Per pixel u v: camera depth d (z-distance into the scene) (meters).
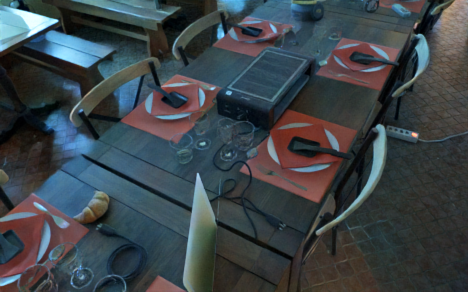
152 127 1.493
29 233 1.133
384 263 1.823
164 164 1.338
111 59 2.731
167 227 1.142
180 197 1.224
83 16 4.215
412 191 2.135
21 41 2.206
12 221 1.157
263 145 1.381
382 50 1.830
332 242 1.799
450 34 3.449
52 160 2.495
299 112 1.511
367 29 1.999
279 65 1.566
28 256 1.071
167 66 3.296
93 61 2.547
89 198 1.240
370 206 2.076
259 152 1.355
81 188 1.275
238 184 1.250
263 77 1.506
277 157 1.302
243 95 1.421
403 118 2.608
